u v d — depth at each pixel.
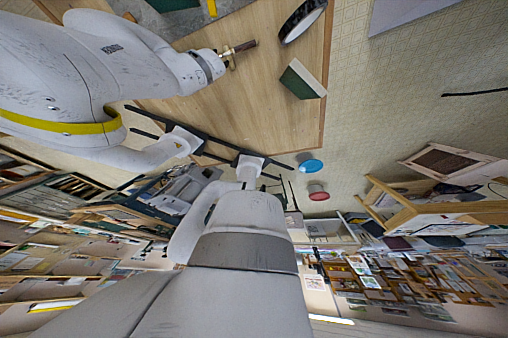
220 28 0.289
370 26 0.727
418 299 3.403
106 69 0.121
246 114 0.442
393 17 0.607
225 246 0.064
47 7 0.281
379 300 3.553
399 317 3.377
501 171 0.964
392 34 0.747
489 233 1.291
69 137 0.135
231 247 0.064
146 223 1.541
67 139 0.136
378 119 1.138
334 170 1.702
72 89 0.107
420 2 0.505
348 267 4.362
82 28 0.135
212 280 0.052
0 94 0.093
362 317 3.521
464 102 0.994
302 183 1.982
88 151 0.265
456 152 1.080
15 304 1.680
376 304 3.494
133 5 0.270
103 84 0.123
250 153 0.554
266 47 0.309
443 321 3.018
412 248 2.145
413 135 1.237
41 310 1.756
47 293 1.899
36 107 0.104
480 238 1.850
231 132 0.503
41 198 1.745
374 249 2.595
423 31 0.731
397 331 2.787
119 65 0.131
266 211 0.101
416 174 1.664
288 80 0.297
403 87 0.943
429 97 0.982
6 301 1.601
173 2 0.250
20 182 1.745
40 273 1.888
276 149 0.556
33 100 0.100
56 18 0.293
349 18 0.711
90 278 2.184
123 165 0.288
